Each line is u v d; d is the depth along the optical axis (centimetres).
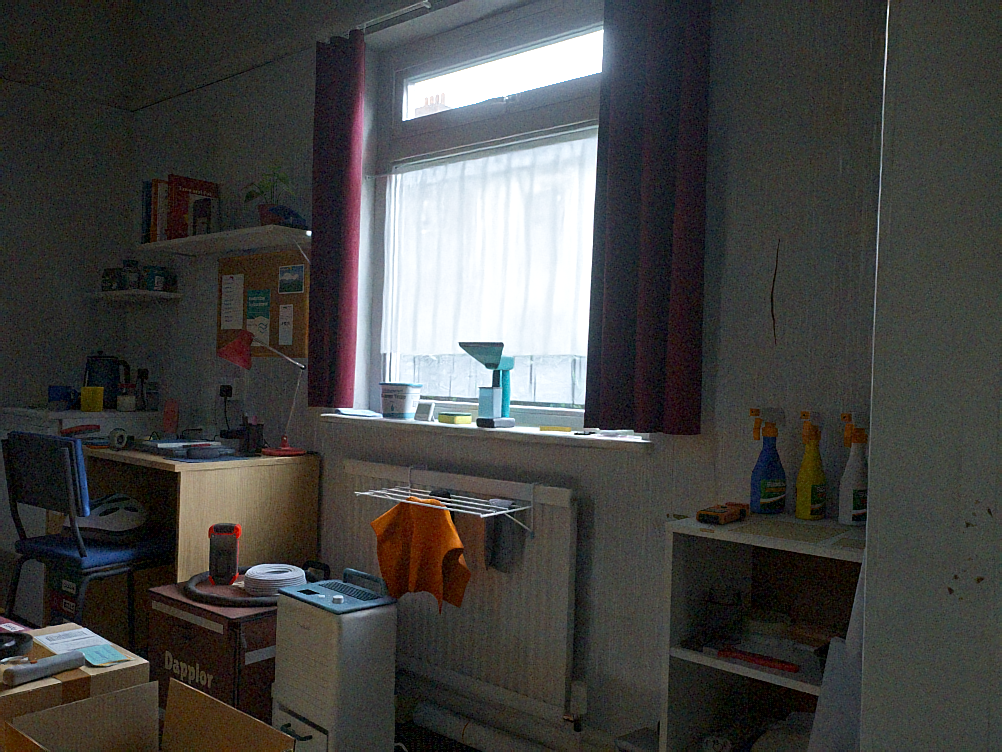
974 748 78.4
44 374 370.9
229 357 286.1
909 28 82.6
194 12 360.5
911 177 82.3
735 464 201.1
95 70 383.1
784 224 194.2
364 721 215.9
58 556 258.2
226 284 341.0
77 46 377.2
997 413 77.4
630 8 207.4
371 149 303.6
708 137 206.7
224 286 341.9
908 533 82.1
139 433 352.0
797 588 188.6
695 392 200.3
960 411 79.3
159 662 246.7
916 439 81.7
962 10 79.7
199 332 355.9
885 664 83.3
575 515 225.3
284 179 308.1
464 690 244.2
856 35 184.6
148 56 385.6
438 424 258.5
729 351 202.4
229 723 151.3
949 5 80.4
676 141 207.1
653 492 215.3
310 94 308.7
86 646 173.3
